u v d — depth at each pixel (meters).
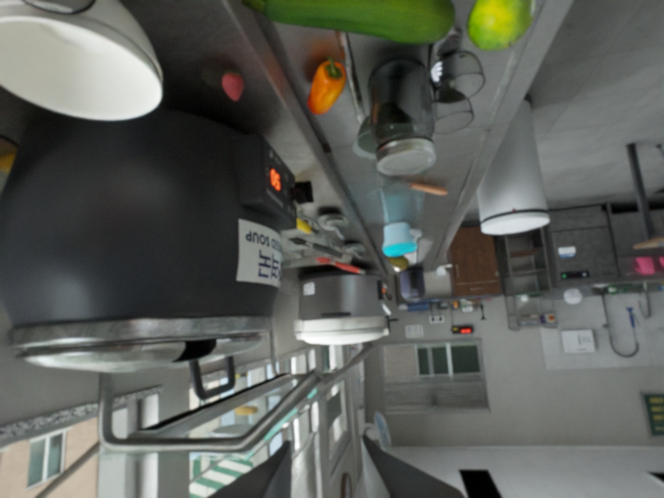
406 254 1.963
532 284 5.061
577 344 4.734
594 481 3.767
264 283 0.494
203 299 0.424
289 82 0.538
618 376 4.711
